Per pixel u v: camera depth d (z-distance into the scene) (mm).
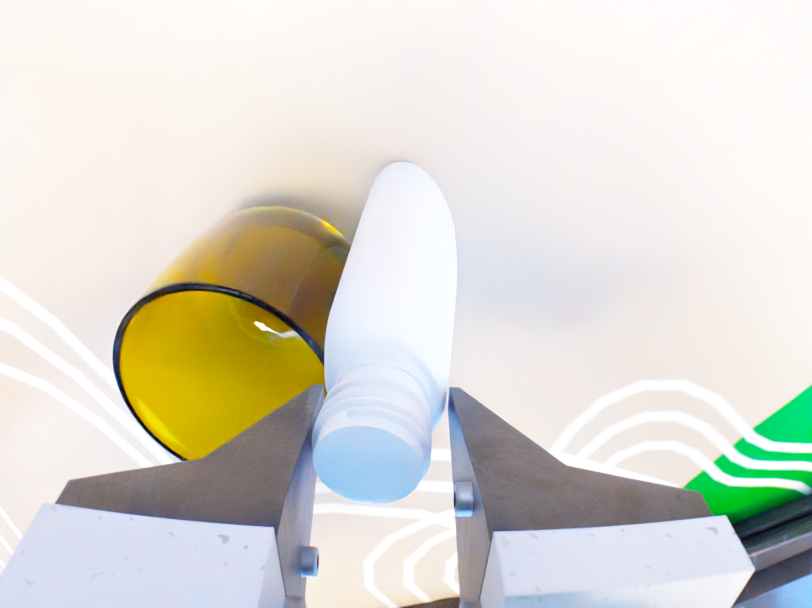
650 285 227
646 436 266
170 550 70
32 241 251
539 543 74
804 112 183
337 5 189
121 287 258
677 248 218
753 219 207
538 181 212
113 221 241
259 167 222
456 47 192
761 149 193
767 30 171
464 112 203
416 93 202
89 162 228
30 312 273
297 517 96
